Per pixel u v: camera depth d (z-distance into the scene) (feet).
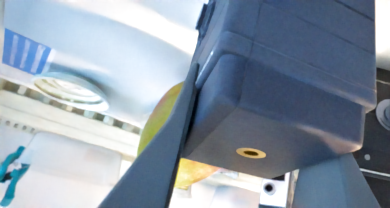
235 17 0.285
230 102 0.268
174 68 1.129
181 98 0.336
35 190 1.753
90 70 1.252
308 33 0.322
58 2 0.873
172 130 0.312
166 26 0.900
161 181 0.282
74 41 1.059
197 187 2.449
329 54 0.326
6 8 0.939
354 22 0.362
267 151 0.377
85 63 1.201
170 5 0.813
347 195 0.351
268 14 0.305
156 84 1.280
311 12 0.334
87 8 0.878
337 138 0.310
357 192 0.356
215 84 0.277
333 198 0.372
